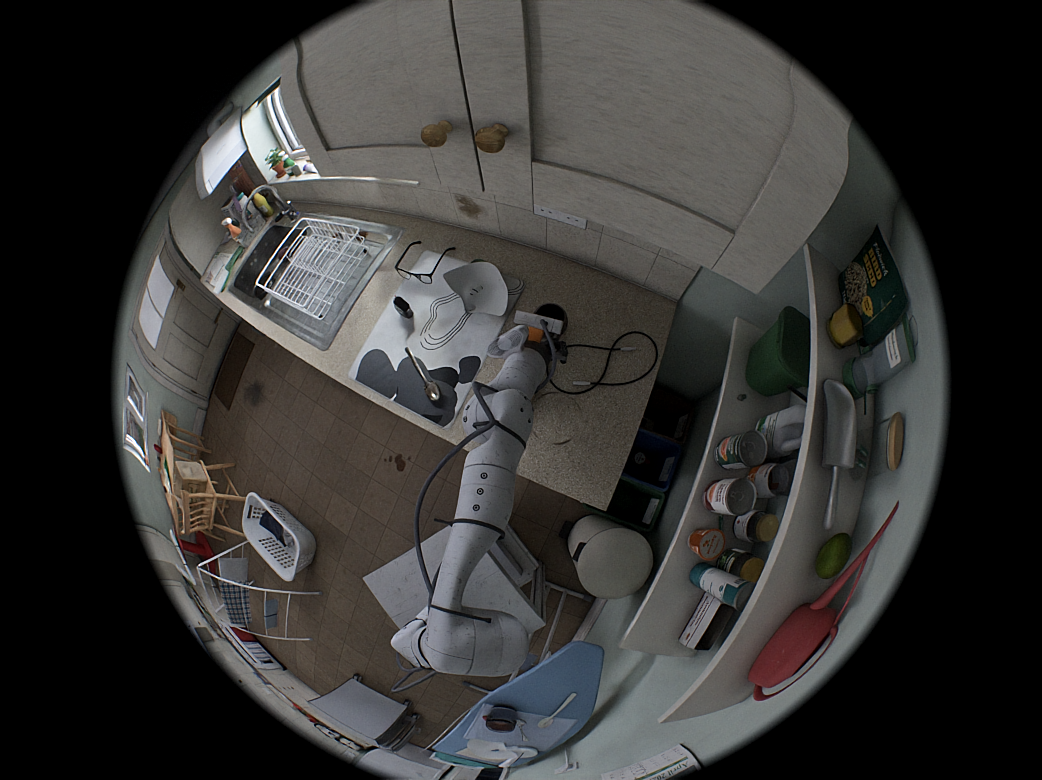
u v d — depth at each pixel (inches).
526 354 22.86
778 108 4.06
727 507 20.38
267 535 57.94
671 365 49.58
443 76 8.30
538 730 21.20
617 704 23.54
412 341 34.09
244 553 57.86
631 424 30.89
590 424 31.05
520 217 32.92
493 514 14.27
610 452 30.22
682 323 38.26
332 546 60.33
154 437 34.36
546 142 11.14
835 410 12.63
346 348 34.35
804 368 19.99
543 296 35.10
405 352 33.76
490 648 10.13
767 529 19.45
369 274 37.06
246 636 36.19
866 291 11.00
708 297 31.52
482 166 13.38
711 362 42.88
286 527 51.88
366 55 6.26
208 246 40.97
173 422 50.16
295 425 68.79
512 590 32.17
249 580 55.07
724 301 30.65
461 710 46.87
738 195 9.24
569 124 9.84
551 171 12.34
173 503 29.84
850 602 4.65
